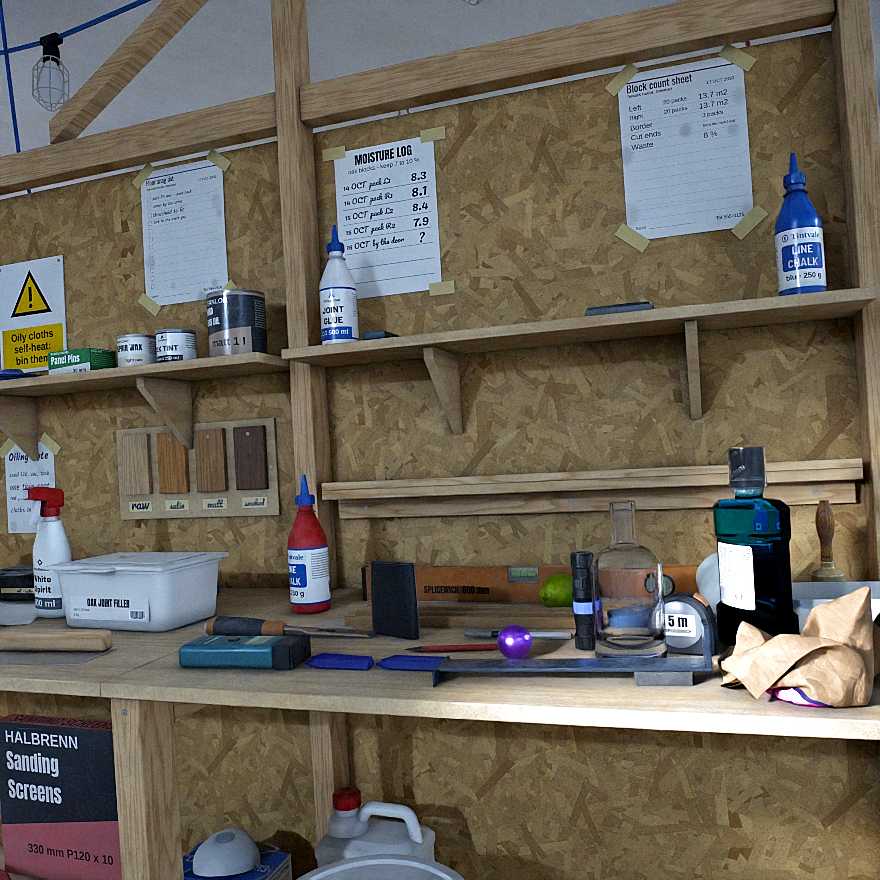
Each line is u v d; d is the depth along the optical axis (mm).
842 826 1259
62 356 1590
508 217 1430
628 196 1360
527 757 1425
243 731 1615
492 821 1447
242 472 1590
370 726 1524
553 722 773
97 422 1729
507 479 1346
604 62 1335
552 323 1223
